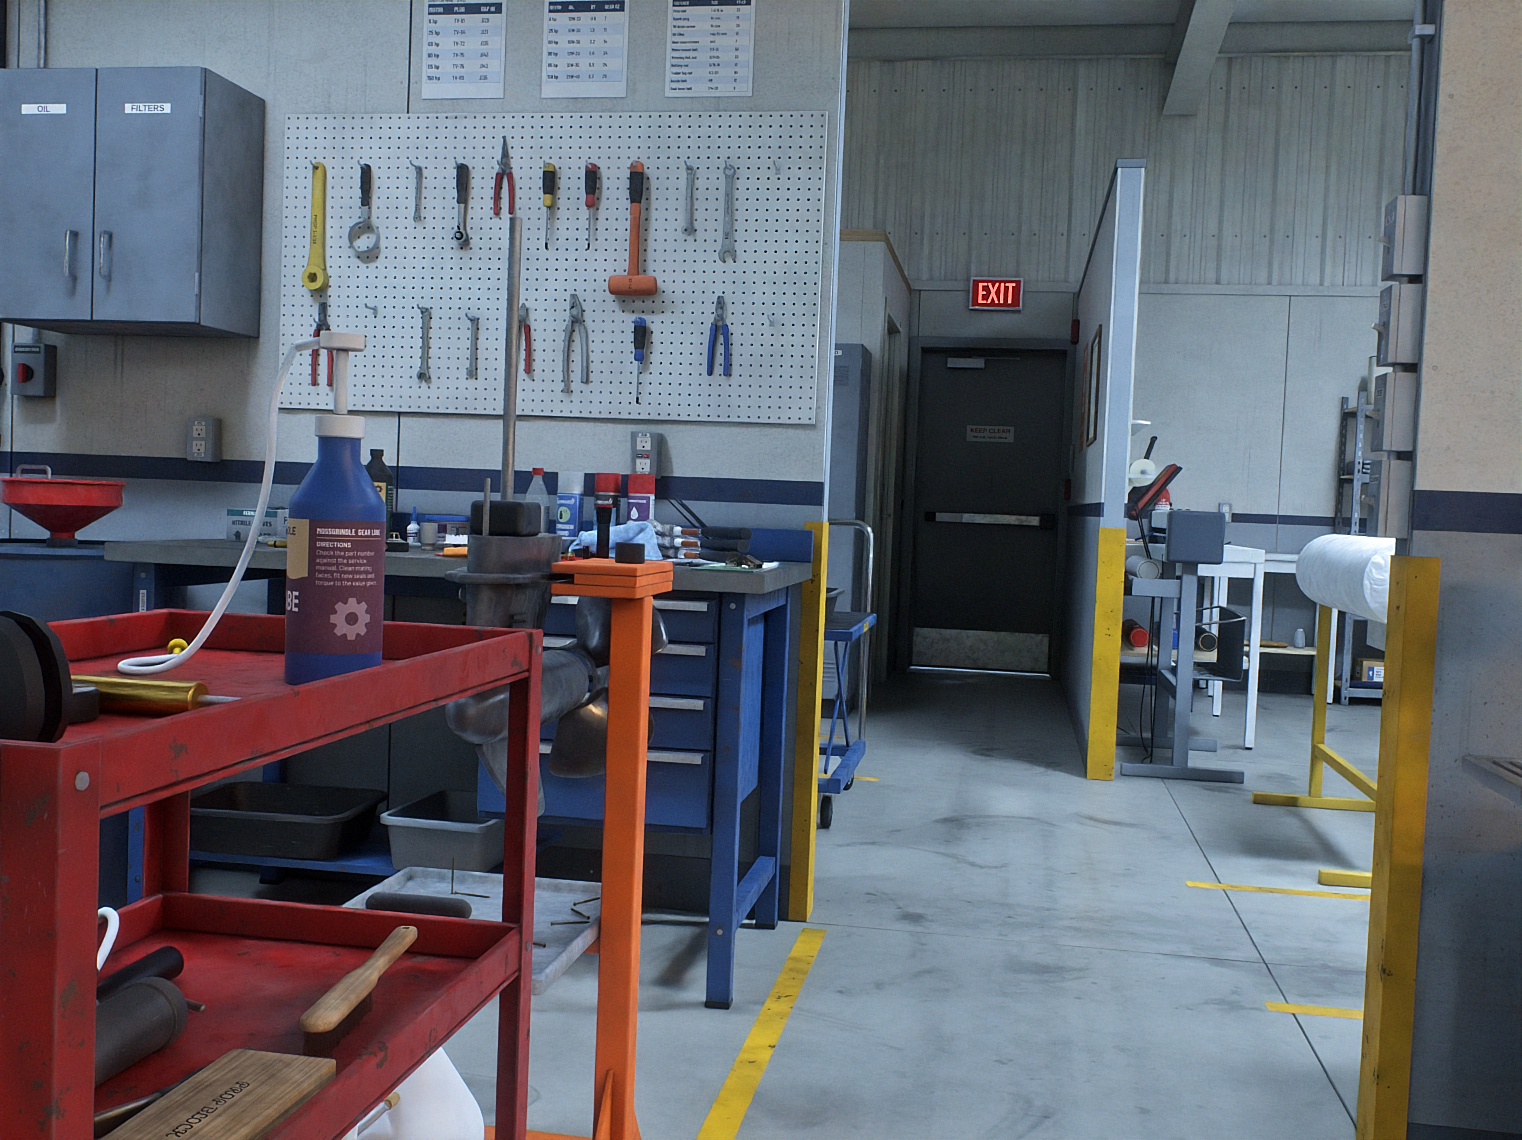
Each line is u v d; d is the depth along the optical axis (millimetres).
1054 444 9333
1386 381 2190
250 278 3760
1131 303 5666
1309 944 3615
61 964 757
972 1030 2921
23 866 754
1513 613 2158
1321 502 8902
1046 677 9266
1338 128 8793
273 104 3792
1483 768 1890
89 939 780
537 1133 2342
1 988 759
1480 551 2163
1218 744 6804
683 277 3612
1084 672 6338
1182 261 8999
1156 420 9050
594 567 2033
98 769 780
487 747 2025
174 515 3883
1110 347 5689
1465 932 2186
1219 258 8948
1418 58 2191
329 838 3261
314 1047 1270
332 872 3843
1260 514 8965
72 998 768
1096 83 9046
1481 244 2147
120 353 3893
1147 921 3763
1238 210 8932
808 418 3572
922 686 8581
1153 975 3319
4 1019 760
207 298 3566
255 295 3789
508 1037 1536
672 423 3643
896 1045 2822
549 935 2096
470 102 3701
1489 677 2167
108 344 3898
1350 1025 3039
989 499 9416
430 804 3430
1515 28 2128
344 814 3266
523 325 3685
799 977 3204
